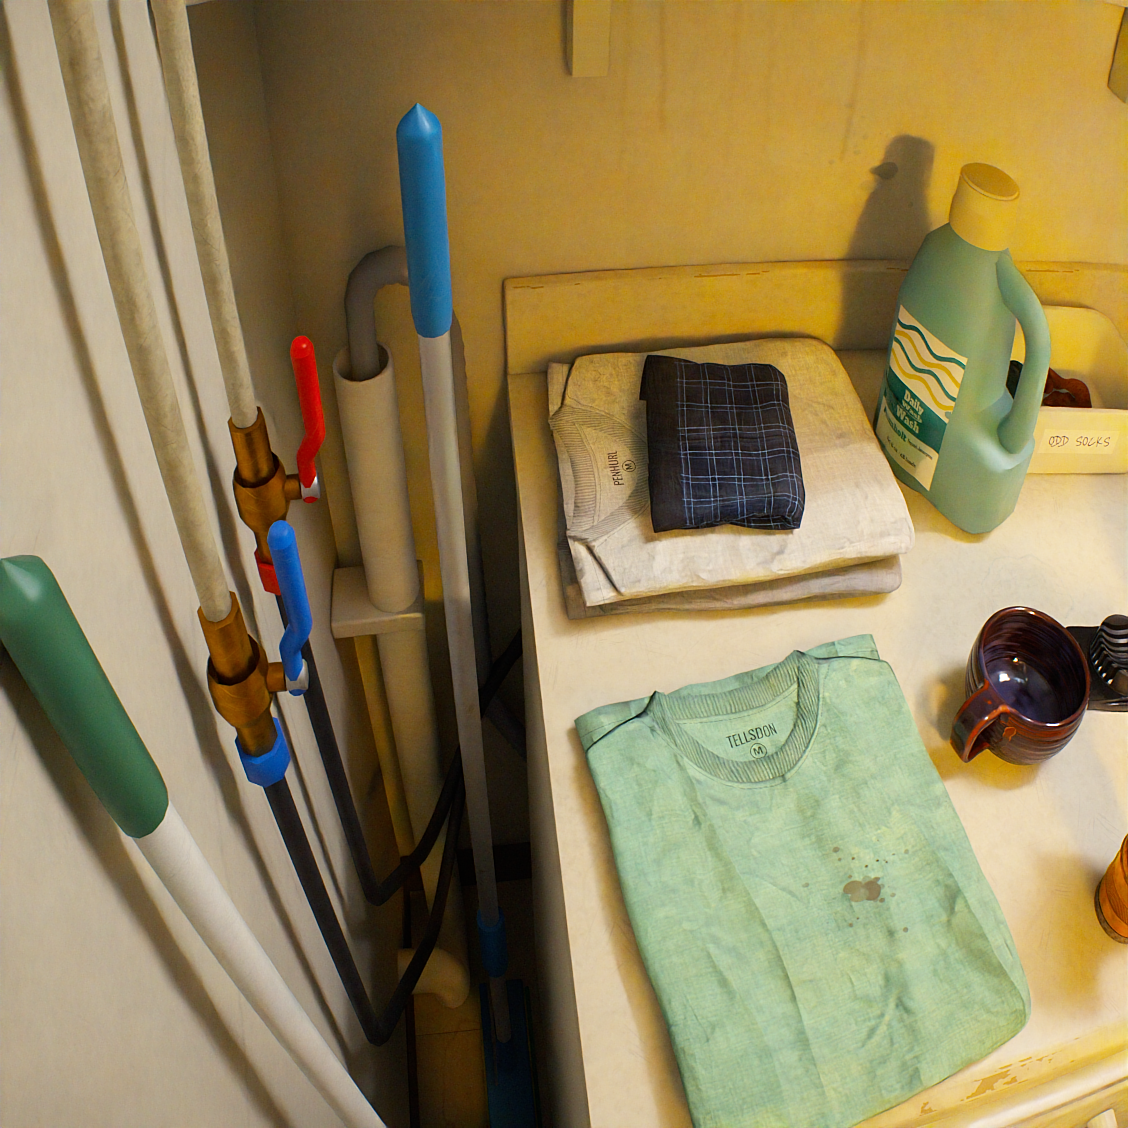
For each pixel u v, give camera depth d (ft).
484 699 4.011
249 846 2.038
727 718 2.460
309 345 1.811
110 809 1.129
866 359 3.412
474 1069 4.786
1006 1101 2.031
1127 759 2.390
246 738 1.763
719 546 2.657
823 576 2.689
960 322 2.602
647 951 2.039
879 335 3.407
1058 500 2.997
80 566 1.232
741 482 2.746
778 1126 1.793
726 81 2.822
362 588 3.539
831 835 2.239
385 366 3.021
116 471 1.397
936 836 2.206
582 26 2.525
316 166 2.808
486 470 3.637
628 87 2.800
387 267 2.725
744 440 2.844
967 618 2.695
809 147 2.990
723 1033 1.916
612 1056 1.971
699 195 3.057
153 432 1.337
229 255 2.199
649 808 2.258
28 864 0.985
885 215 3.176
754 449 2.824
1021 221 3.239
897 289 3.291
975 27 2.763
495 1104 4.508
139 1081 1.223
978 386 2.680
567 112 2.827
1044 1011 1.984
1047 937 2.096
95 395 1.317
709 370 3.033
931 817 2.239
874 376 3.354
